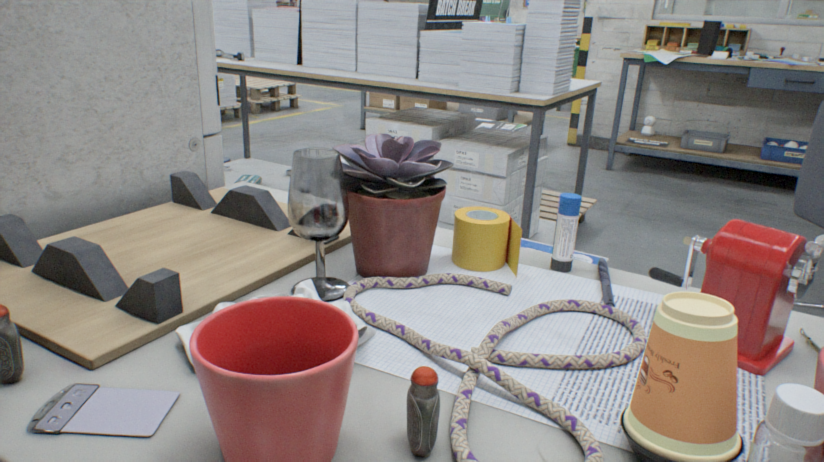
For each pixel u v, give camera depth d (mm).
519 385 504
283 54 2970
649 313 666
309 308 455
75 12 808
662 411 425
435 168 668
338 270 741
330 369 378
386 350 575
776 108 4773
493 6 10922
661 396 425
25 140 788
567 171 4777
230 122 6071
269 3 3179
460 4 2665
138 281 578
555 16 2160
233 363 447
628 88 5281
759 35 4696
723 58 4263
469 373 523
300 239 798
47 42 786
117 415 472
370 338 594
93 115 858
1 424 462
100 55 848
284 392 368
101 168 885
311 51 2829
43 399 491
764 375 563
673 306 434
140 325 579
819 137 2303
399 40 2576
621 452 457
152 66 920
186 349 540
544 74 2237
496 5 10889
